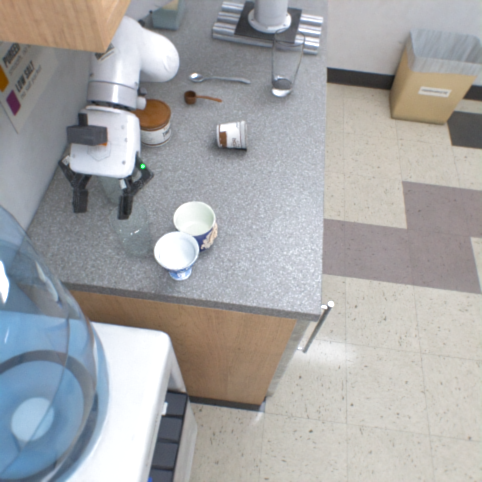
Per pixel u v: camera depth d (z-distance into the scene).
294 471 1.452
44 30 0.356
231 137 0.965
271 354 1.033
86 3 0.332
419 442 1.522
